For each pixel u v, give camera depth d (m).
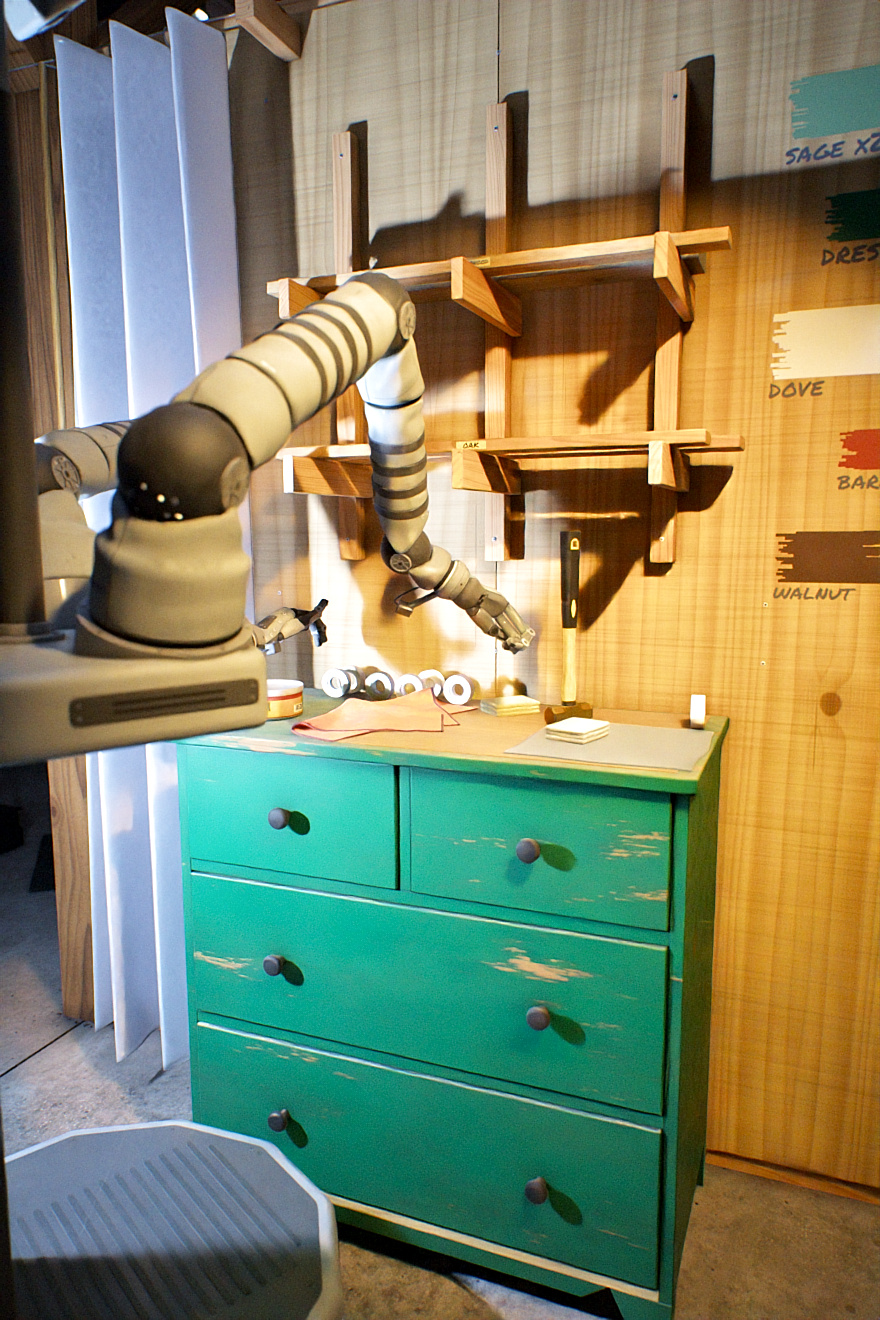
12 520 0.990
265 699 0.937
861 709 1.534
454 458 1.431
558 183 1.611
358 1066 1.458
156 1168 1.348
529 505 1.703
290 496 1.889
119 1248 1.197
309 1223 1.240
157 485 0.831
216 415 0.876
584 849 1.272
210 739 1.470
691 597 1.614
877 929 1.568
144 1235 1.220
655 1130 1.287
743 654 1.594
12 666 0.828
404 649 1.836
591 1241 1.343
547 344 1.654
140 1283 1.142
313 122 1.768
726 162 1.507
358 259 1.756
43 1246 1.202
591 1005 1.297
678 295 1.386
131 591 0.858
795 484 1.529
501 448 1.460
